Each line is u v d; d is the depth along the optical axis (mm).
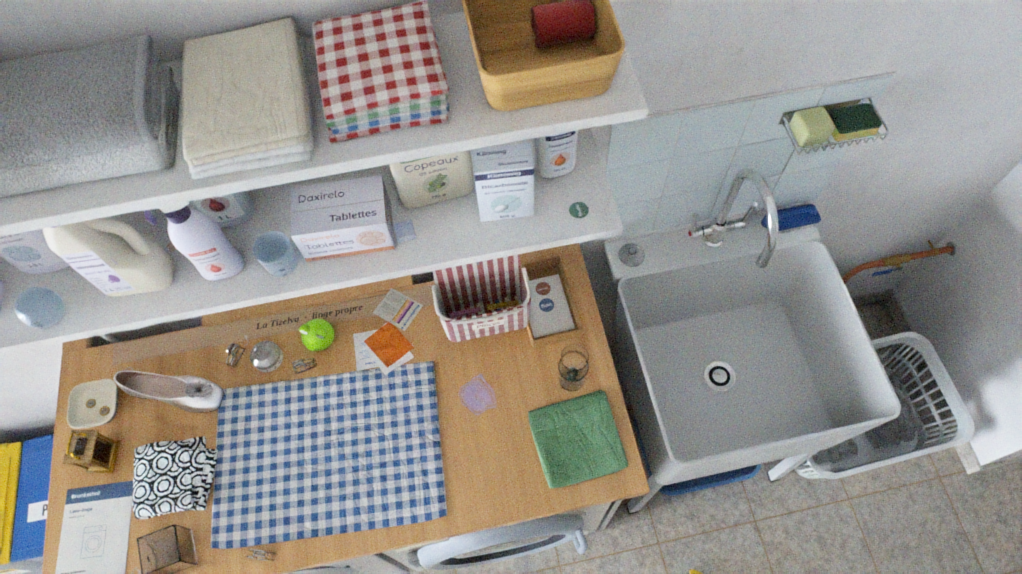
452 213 1283
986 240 2081
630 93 988
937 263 2322
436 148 958
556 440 1521
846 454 2382
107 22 958
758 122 1473
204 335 1664
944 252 2231
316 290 1230
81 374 1626
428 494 1480
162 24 980
